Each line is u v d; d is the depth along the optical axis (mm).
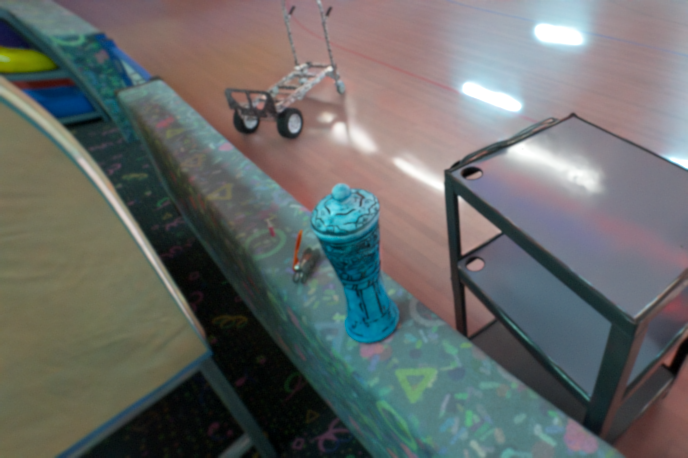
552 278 1402
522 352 1685
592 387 1094
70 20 3321
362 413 1080
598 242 1012
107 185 868
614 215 1091
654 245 1002
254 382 1754
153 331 991
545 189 1183
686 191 1170
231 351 1875
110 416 1011
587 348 1191
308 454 1521
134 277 918
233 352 1871
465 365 918
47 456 977
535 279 1399
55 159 763
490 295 1348
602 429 1066
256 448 1413
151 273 944
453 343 963
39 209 777
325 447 1542
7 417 904
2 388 876
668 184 1197
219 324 1995
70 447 994
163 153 1713
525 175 1239
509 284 1383
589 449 763
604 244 1006
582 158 1310
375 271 891
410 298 1070
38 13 3401
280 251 1205
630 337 840
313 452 1527
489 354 1680
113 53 2934
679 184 1197
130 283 916
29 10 3444
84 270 850
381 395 867
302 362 1431
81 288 860
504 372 907
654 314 871
